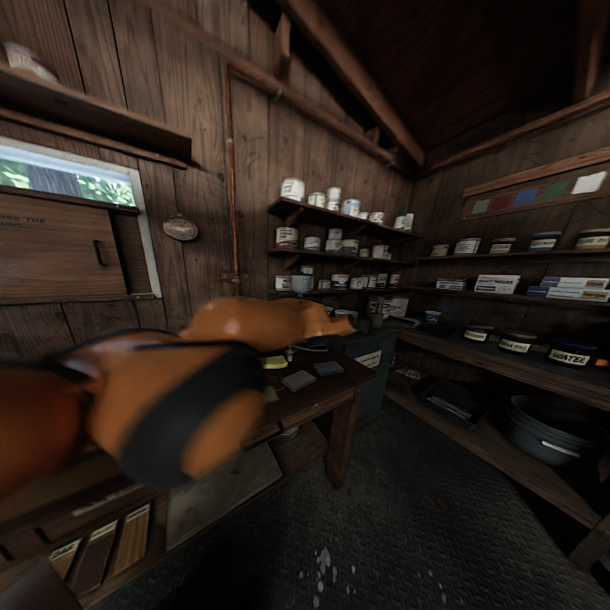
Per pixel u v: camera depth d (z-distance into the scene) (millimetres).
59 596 249
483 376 1142
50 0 447
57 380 114
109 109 454
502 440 843
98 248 576
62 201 531
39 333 595
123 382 125
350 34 779
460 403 1046
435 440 1095
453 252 1202
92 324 656
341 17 736
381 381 1120
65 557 511
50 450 97
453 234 1192
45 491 272
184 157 639
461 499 808
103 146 549
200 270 786
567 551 656
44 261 548
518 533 706
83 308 632
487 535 697
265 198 841
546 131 854
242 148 739
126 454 98
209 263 797
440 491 835
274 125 775
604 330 786
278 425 477
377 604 543
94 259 601
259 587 565
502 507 785
